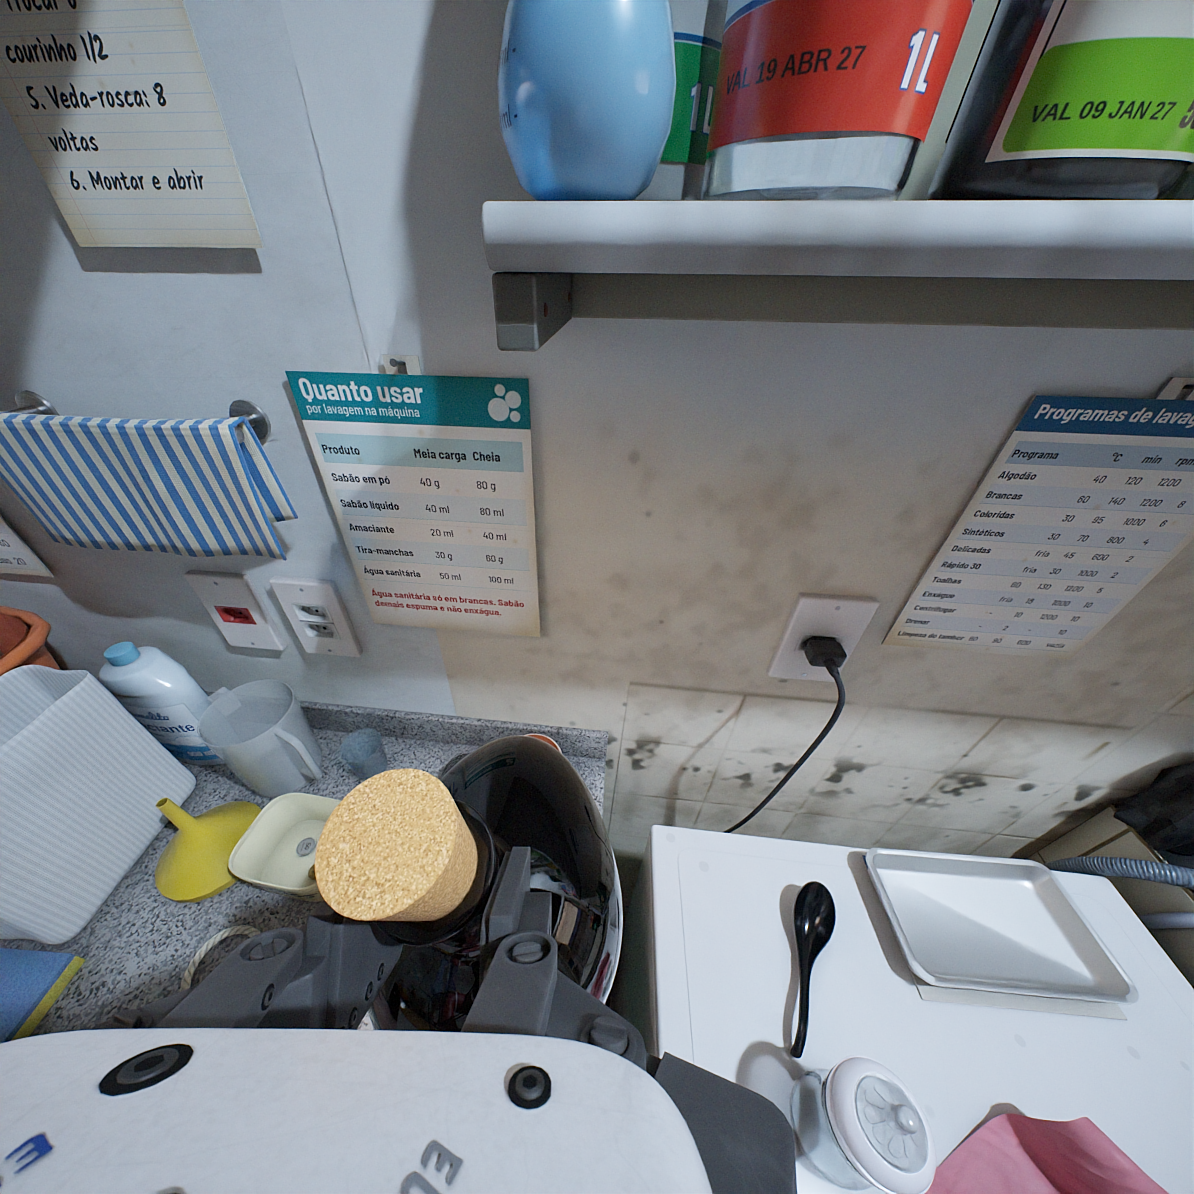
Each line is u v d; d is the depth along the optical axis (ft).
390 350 1.157
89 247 1.090
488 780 0.603
